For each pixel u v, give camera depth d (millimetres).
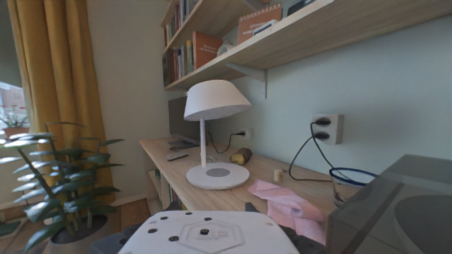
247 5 630
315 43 408
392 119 372
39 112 832
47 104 852
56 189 660
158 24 1298
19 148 548
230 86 398
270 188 378
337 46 427
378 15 291
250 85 754
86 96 963
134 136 1291
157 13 1285
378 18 301
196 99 376
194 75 742
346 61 436
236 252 76
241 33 594
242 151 608
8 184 1238
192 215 120
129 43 1203
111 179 1193
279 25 337
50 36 832
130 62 1220
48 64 860
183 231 97
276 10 527
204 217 117
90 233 780
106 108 1168
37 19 810
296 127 575
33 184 620
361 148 424
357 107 424
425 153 335
